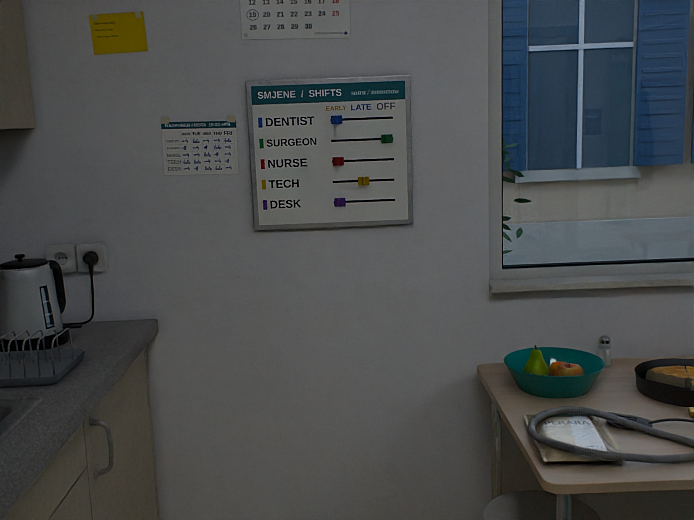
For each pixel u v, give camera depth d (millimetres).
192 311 2319
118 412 2020
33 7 2165
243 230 2280
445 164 2258
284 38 2188
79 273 2293
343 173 2242
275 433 2389
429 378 2368
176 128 2225
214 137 2231
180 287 2306
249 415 2378
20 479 1308
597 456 1618
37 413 1576
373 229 2287
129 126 2224
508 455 2415
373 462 2411
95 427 1831
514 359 2181
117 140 2230
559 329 2349
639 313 2345
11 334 2011
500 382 2157
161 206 2264
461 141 2248
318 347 2345
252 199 2252
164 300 2312
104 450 1893
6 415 1628
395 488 2427
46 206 2258
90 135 2226
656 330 2355
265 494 2422
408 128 2224
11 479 1283
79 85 2202
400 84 2202
